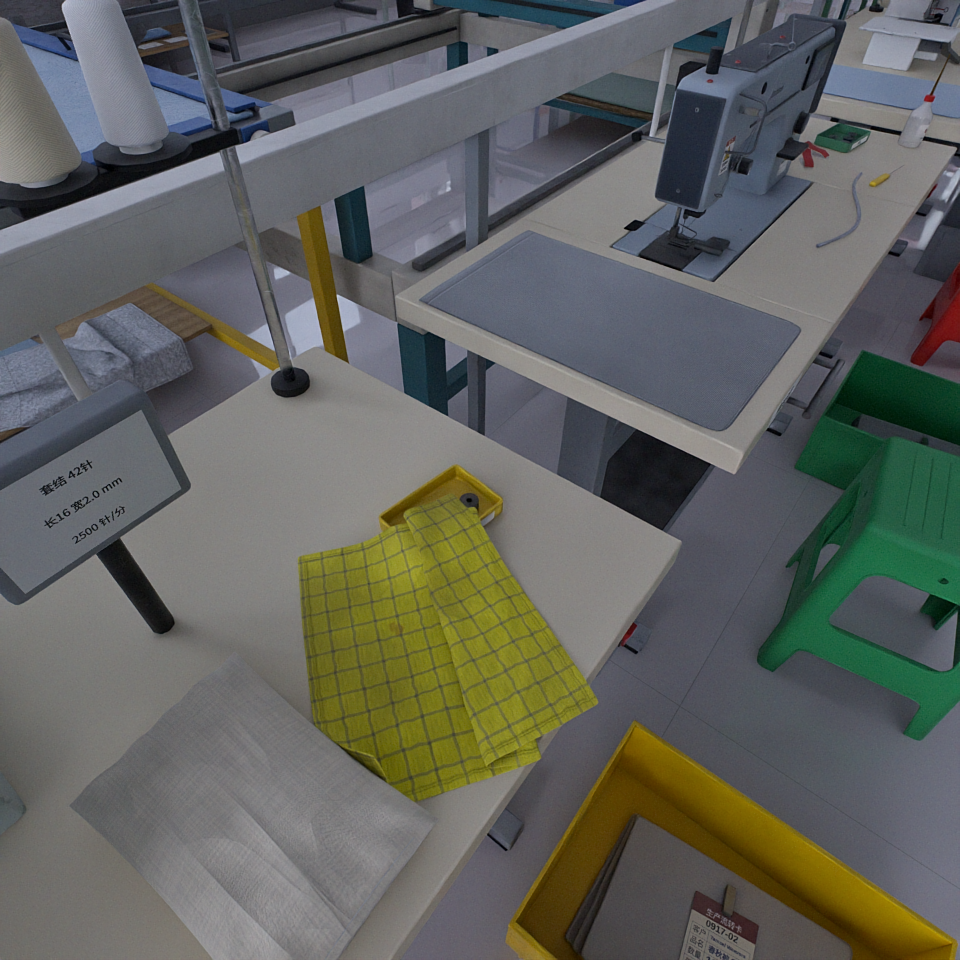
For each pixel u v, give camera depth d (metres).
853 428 1.584
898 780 1.201
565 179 1.756
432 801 0.473
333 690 0.530
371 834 0.416
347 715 0.516
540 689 0.529
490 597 0.585
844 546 1.121
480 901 1.068
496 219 1.586
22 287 0.578
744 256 1.042
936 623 1.410
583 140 3.479
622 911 1.016
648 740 1.073
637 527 0.652
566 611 0.584
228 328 1.934
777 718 1.282
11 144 0.449
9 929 0.419
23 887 0.435
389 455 0.723
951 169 3.209
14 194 0.474
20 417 1.622
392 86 4.138
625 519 0.659
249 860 0.397
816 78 1.097
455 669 0.531
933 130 1.506
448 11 3.238
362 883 0.400
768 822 0.984
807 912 1.053
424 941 1.031
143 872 0.411
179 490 0.486
